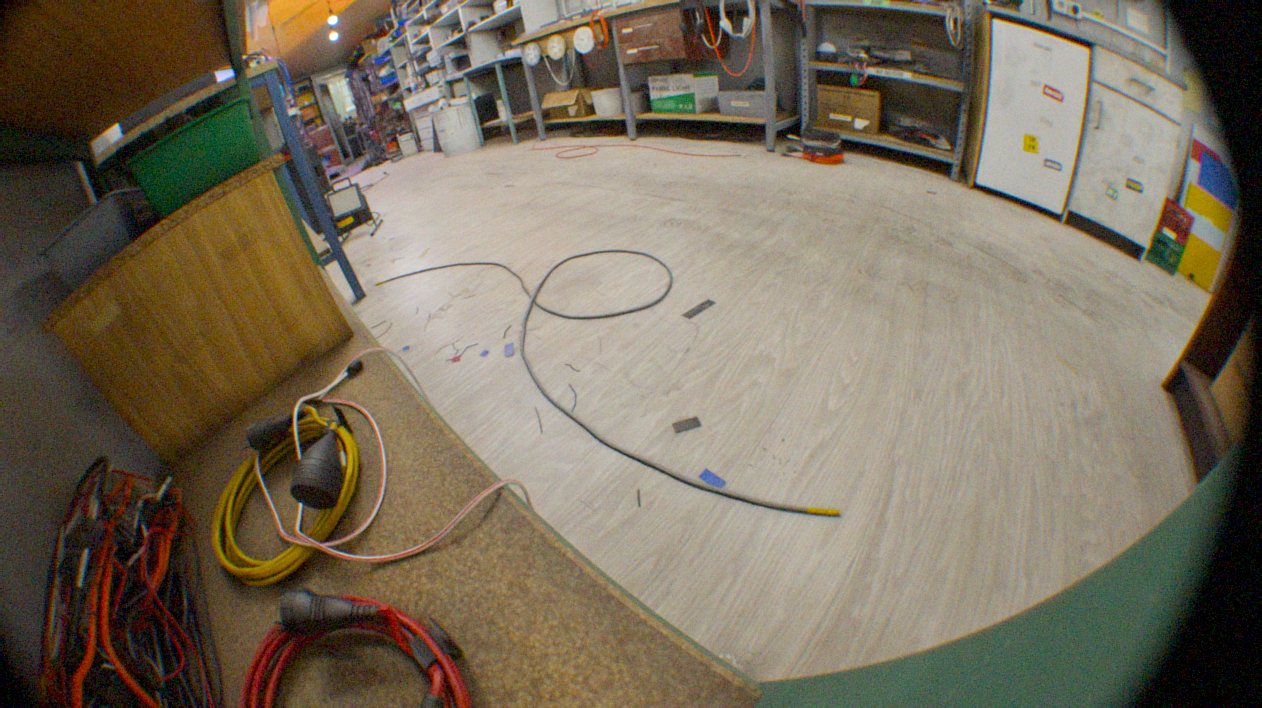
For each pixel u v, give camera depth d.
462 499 0.295
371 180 3.476
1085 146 0.572
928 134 1.275
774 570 0.360
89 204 0.364
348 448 0.327
